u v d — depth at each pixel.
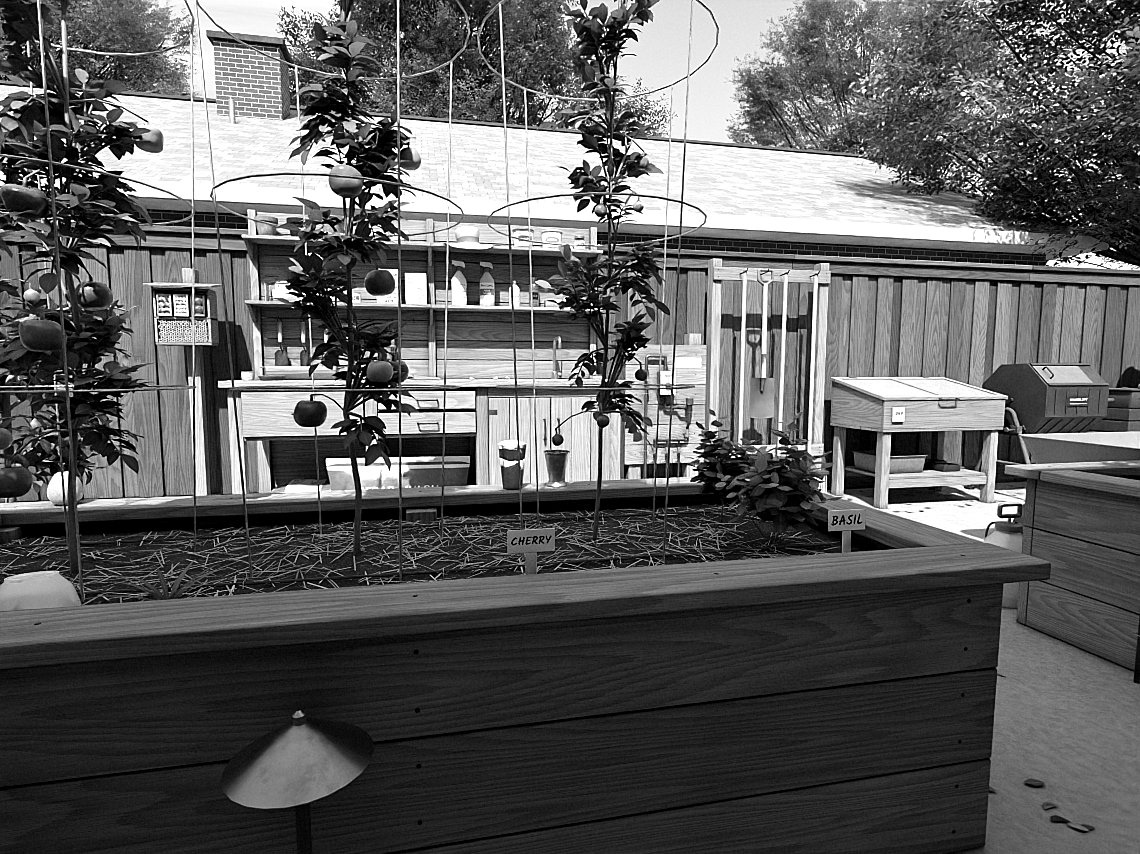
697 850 1.106
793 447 1.506
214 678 0.905
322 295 1.348
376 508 1.741
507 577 1.064
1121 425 4.912
